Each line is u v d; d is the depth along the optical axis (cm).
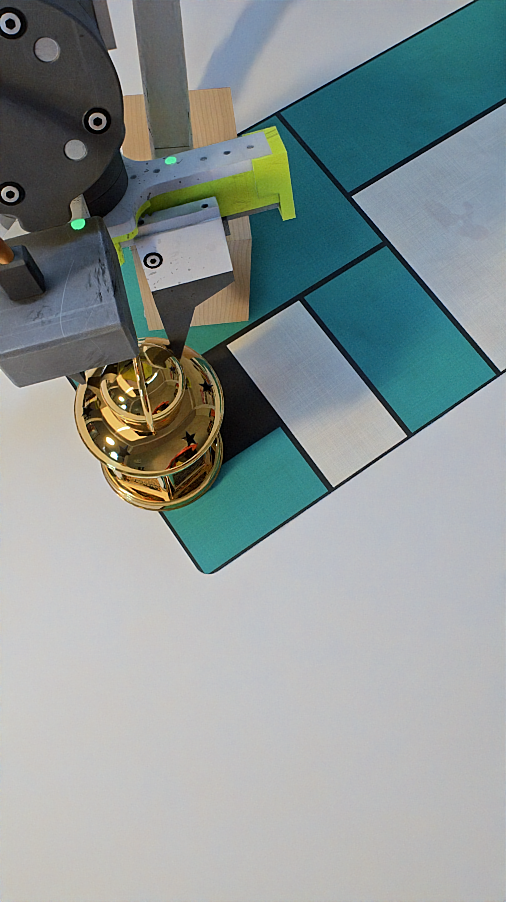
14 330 24.5
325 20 60.4
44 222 24.5
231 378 51.0
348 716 45.2
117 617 46.5
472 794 44.1
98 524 48.1
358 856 43.0
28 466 49.1
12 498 48.5
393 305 52.9
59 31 20.7
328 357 51.6
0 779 43.7
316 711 45.2
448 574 47.8
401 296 53.1
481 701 45.6
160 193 33.2
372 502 49.0
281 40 59.7
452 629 46.8
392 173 56.1
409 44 59.6
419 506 49.0
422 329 52.4
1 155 22.6
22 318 24.6
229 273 36.0
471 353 52.0
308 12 60.6
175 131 36.8
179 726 44.8
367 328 52.4
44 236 25.5
